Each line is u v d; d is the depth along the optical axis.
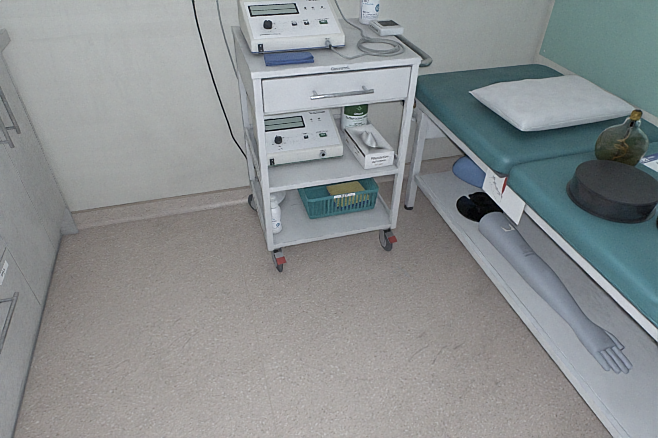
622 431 1.137
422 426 1.343
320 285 1.773
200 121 1.885
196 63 1.740
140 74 1.707
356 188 1.974
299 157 1.663
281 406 1.383
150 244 1.940
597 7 1.778
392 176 2.357
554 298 1.414
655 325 0.944
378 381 1.455
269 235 1.693
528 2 1.977
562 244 1.211
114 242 1.945
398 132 2.203
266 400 1.398
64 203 1.874
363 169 1.666
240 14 1.500
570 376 1.269
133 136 1.844
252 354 1.525
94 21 1.560
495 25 2.000
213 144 1.965
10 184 1.405
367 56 1.417
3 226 1.313
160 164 1.952
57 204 1.789
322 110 1.758
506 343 1.578
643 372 1.269
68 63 1.616
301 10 1.477
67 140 1.779
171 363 1.492
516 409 1.390
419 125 1.886
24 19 1.500
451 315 1.669
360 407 1.385
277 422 1.344
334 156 1.704
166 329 1.598
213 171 2.046
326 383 1.446
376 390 1.430
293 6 1.482
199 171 2.026
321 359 1.514
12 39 1.524
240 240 1.970
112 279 1.778
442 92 1.707
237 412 1.366
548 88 1.549
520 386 1.450
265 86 1.340
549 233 1.252
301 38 1.403
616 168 1.197
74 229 1.971
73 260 1.856
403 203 2.201
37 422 1.331
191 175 2.027
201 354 1.521
